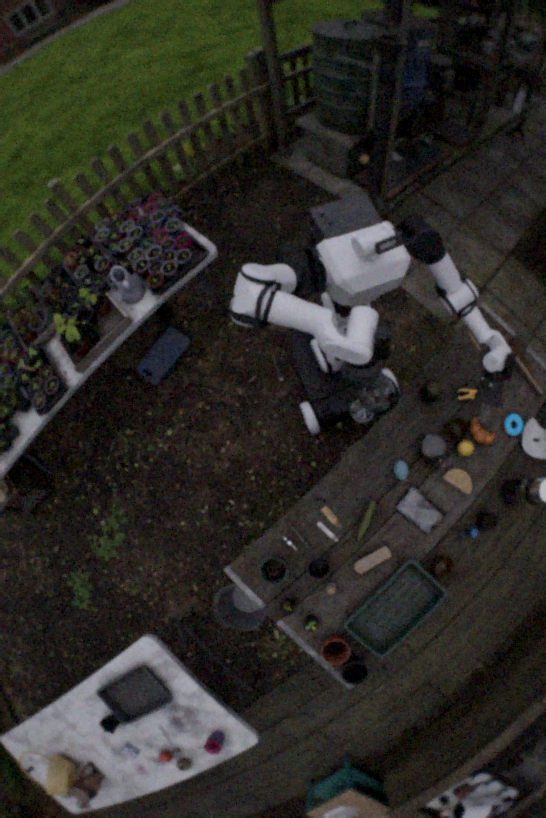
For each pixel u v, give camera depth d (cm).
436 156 267.0
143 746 126.1
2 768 166.1
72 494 239.4
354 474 142.2
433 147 270.7
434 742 147.9
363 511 138.4
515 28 205.5
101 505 234.9
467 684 174.0
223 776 175.3
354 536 136.6
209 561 218.0
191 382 246.5
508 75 231.7
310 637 128.8
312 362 221.3
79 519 234.6
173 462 235.5
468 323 116.3
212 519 223.9
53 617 219.5
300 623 130.8
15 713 199.5
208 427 237.9
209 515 224.7
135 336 261.2
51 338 184.4
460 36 211.3
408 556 131.7
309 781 165.6
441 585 122.1
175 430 240.4
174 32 428.9
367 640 124.4
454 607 190.3
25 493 228.8
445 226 251.9
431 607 121.4
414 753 150.1
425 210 257.5
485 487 133.6
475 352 146.6
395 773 142.0
